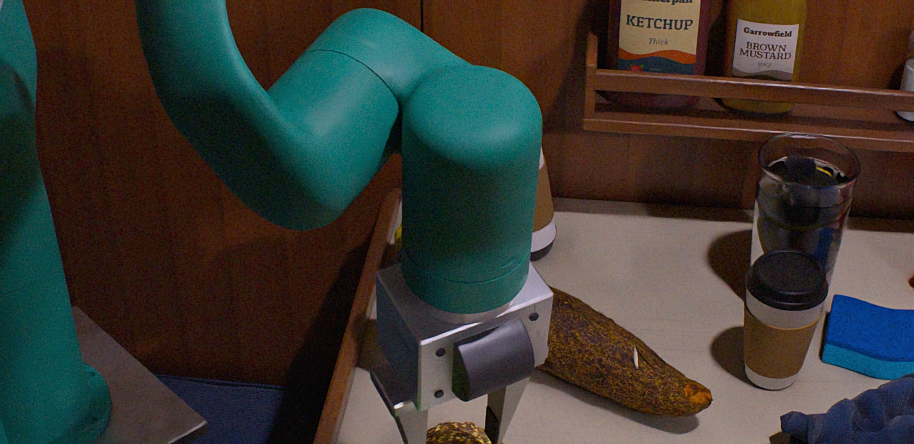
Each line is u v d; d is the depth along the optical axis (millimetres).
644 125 1174
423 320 807
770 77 1156
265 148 693
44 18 1283
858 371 1103
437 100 718
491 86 727
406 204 757
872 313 1128
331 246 1395
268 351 1487
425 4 1229
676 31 1140
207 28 677
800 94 1138
